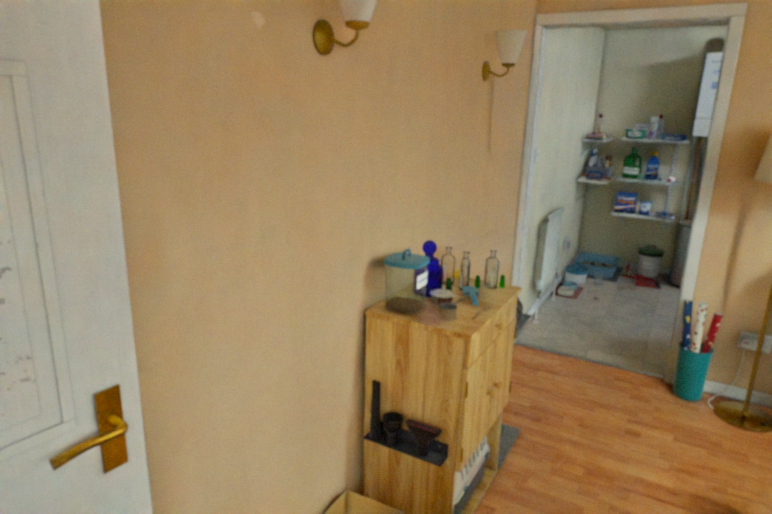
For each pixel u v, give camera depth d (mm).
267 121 1313
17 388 775
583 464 2437
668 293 4800
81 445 814
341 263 1703
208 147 1166
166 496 1214
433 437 1770
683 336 3024
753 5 2631
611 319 4158
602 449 2549
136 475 965
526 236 3526
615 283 5041
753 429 2726
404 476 1933
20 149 728
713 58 4556
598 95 5326
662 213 5147
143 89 1010
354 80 1611
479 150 2642
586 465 2430
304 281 1546
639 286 4972
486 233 2936
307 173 1482
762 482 2350
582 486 2293
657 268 5221
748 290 2902
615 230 5520
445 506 1871
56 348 809
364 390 1971
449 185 2377
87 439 878
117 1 941
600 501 2208
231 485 1403
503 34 2407
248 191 1293
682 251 4877
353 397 1906
